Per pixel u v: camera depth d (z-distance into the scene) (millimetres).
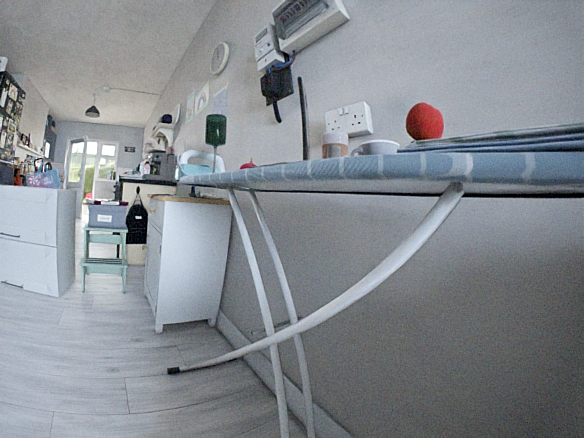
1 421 266
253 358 717
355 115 400
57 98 3536
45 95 3351
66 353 729
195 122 1743
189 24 1661
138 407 502
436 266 180
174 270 1004
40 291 1213
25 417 326
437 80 156
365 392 225
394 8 187
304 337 519
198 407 511
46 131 4082
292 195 692
